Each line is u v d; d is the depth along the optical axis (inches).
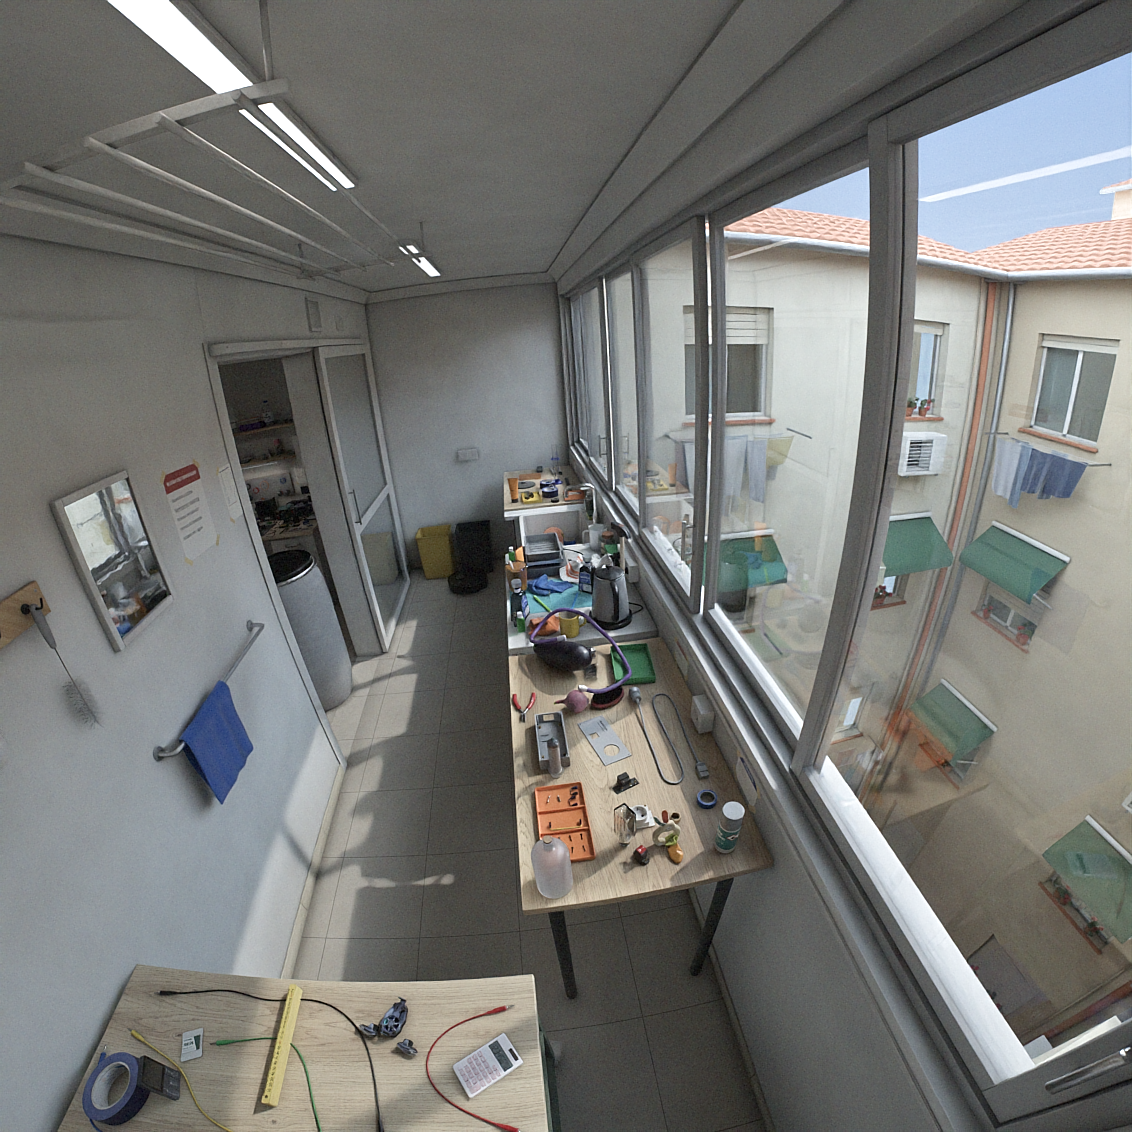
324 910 65.96
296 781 73.97
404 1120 22.60
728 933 51.10
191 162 31.25
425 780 92.89
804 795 37.27
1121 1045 10.03
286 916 59.57
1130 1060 8.94
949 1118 15.46
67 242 32.20
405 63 25.03
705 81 28.32
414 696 117.33
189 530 55.16
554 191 60.59
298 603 100.02
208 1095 22.24
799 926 33.93
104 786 34.68
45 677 30.59
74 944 26.29
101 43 15.29
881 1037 21.81
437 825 82.80
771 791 39.98
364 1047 27.02
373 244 78.89
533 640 71.25
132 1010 26.52
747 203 36.48
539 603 86.48
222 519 63.47
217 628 59.45
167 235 45.06
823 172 25.96
